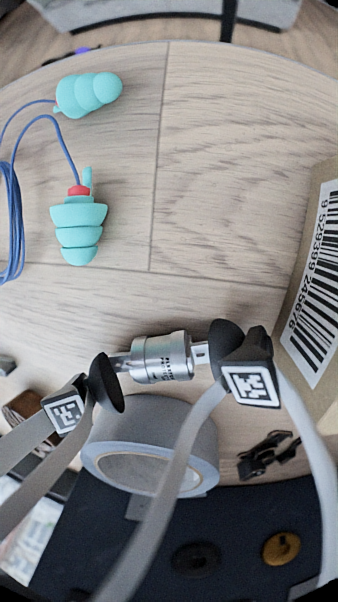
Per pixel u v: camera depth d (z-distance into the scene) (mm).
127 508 148
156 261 114
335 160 61
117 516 135
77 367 146
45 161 104
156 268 115
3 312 144
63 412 80
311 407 60
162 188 102
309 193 89
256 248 104
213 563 69
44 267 125
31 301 135
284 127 80
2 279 113
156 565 73
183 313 121
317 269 79
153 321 125
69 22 281
